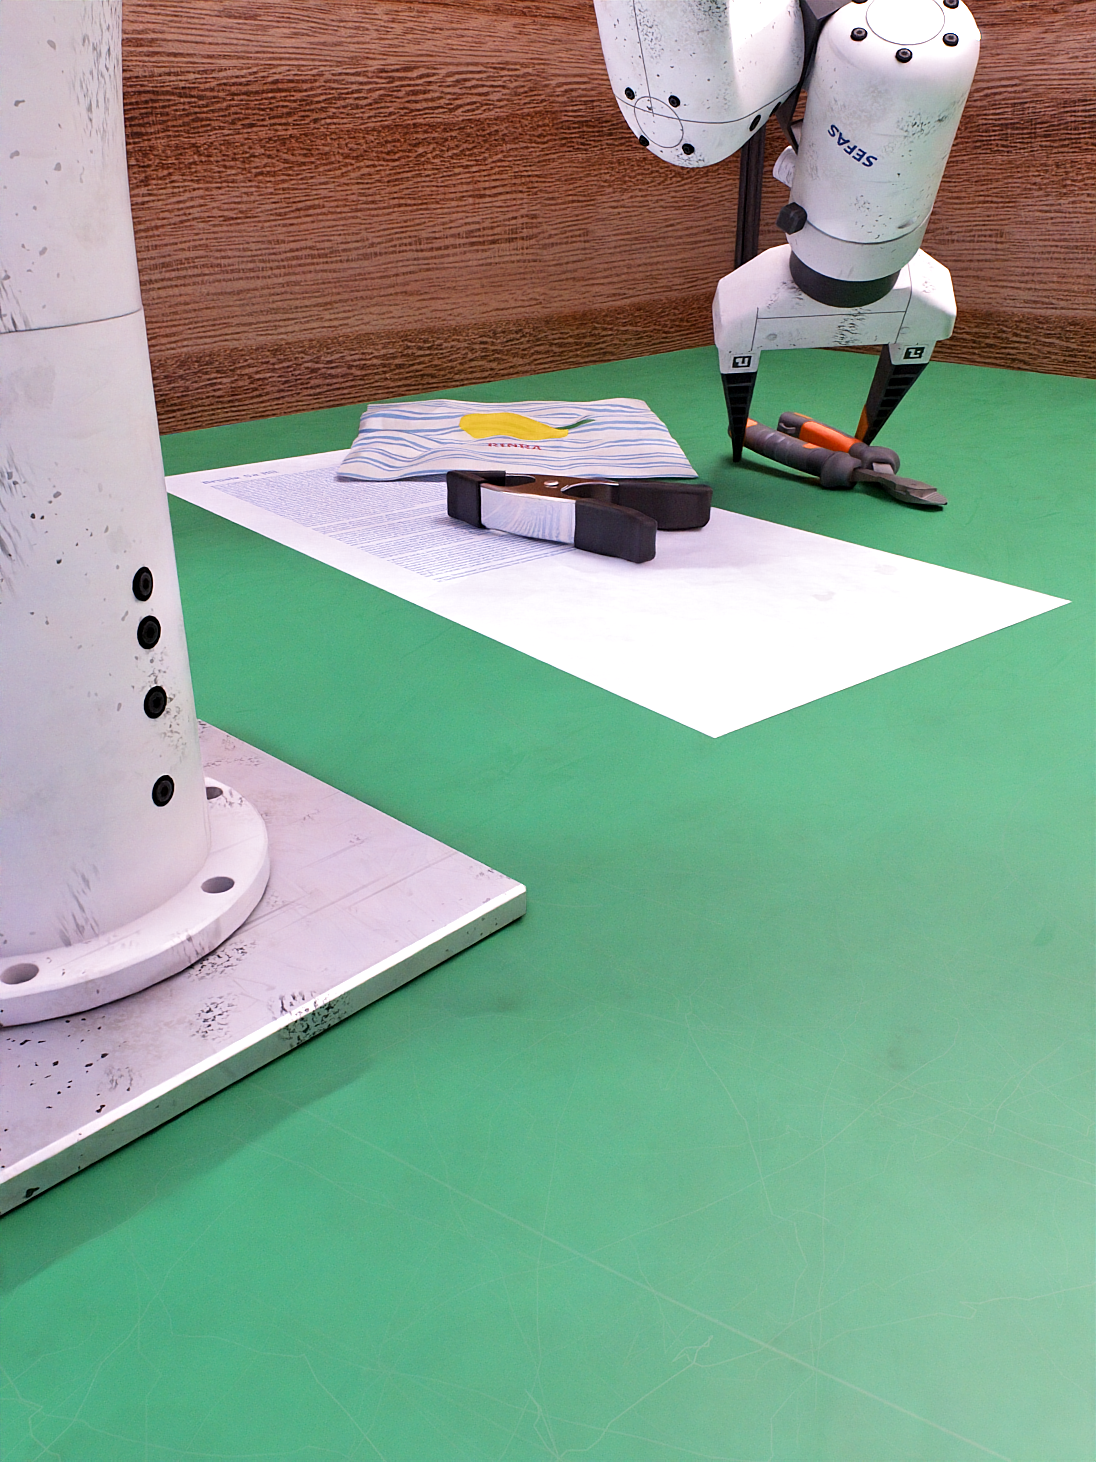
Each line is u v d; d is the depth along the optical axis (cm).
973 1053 29.5
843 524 73.1
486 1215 25.0
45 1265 23.8
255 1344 22.2
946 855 38.0
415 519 74.6
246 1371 21.7
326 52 98.7
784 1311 22.8
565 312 127.2
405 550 68.6
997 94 120.4
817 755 44.4
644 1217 24.9
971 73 55.7
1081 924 34.5
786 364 131.9
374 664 52.8
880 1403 21.0
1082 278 120.4
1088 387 118.1
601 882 36.6
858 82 55.4
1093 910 35.1
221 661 53.2
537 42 114.0
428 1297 23.2
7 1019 28.6
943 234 128.6
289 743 45.6
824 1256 24.0
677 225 135.8
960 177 125.5
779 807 40.8
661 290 137.1
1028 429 99.1
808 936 34.0
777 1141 26.9
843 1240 24.3
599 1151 26.6
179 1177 26.0
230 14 92.0
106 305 26.4
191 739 32.4
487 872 35.0
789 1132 27.1
